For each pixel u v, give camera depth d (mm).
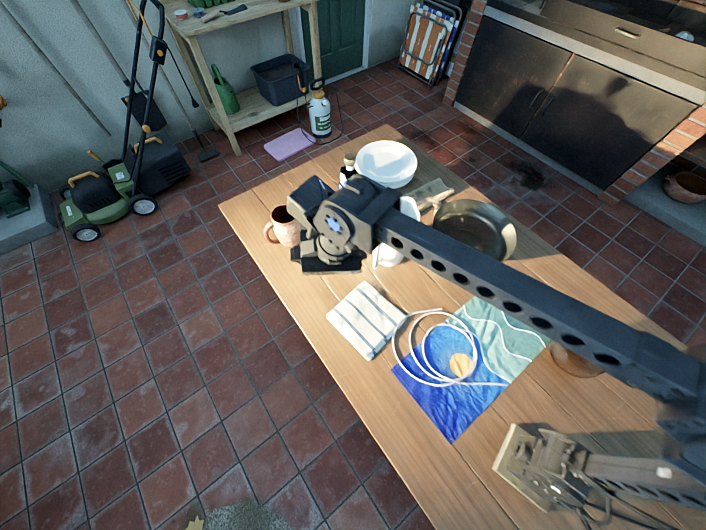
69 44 1623
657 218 1949
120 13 1658
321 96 2129
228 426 1310
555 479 462
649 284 1692
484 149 2324
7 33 1468
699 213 1887
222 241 1846
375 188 344
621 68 1603
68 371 1433
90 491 1188
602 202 2028
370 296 830
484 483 615
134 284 1685
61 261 1765
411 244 304
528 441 602
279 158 2221
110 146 2093
